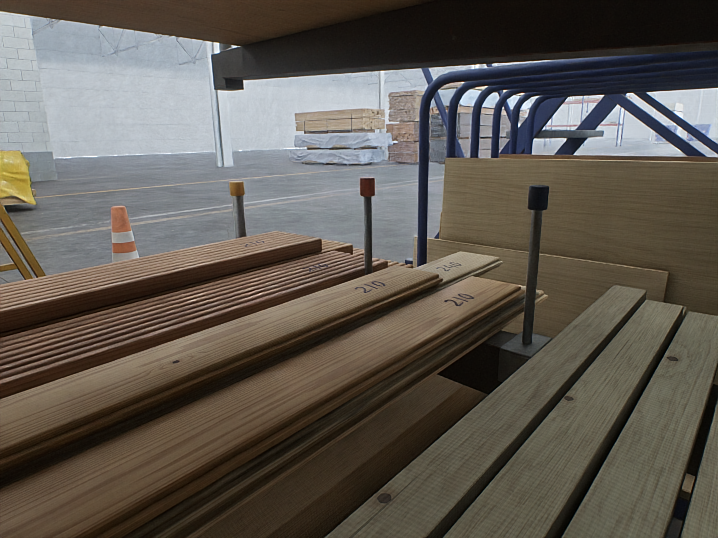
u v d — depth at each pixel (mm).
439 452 371
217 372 461
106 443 373
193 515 334
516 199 1118
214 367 464
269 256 895
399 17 650
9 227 1694
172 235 3872
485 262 891
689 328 596
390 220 4384
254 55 859
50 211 5412
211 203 5818
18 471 349
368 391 482
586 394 449
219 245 941
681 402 432
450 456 366
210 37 801
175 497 324
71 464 349
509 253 1137
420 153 1149
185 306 678
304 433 419
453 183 1220
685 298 925
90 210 5424
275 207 5365
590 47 507
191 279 780
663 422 402
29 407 392
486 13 572
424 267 865
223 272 824
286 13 660
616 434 435
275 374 480
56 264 3008
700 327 598
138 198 6498
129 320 629
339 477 606
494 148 1424
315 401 429
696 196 888
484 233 1185
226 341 516
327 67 753
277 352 514
